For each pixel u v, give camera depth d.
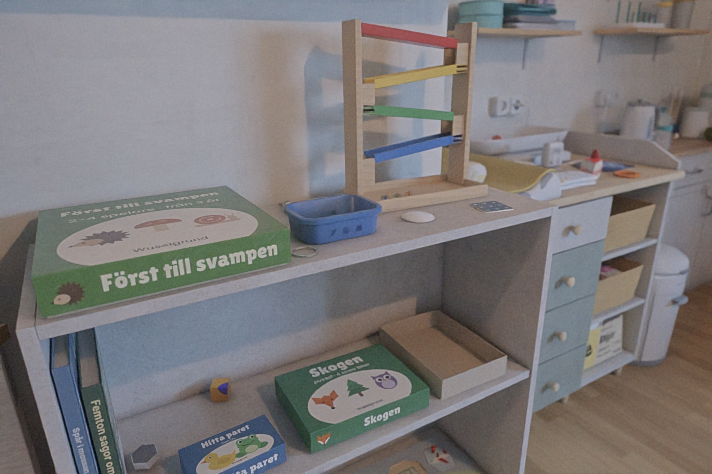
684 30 2.348
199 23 0.730
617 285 1.830
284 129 0.846
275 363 0.947
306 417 0.753
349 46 0.772
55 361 0.516
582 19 2.282
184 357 0.846
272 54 0.798
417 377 0.844
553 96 2.330
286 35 0.801
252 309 0.887
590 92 2.461
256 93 0.803
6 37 0.620
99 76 0.684
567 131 2.011
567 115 2.421
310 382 0.836
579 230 1.484
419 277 1.079
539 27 1.889
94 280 0.488
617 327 1.972
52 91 0.661
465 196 0.867
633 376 2.072
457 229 0.718
